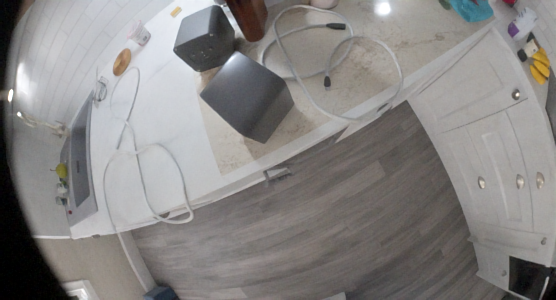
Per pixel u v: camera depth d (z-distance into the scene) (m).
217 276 0.817
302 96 0.277
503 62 0.357
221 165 0.248
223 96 0.180
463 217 0.850
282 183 1.073
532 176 0.266
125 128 0.281
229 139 0.261
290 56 0.303
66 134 0.260
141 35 0.334
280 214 1.004
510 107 0.378
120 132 0.279
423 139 1.099
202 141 0.263
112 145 0.268
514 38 0.302
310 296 0.763
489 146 0.541
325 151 1.126
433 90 0.832
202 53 0.254
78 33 0.190
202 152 0.257
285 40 0.316
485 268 0.473
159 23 0.394
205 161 0.252
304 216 0.994
